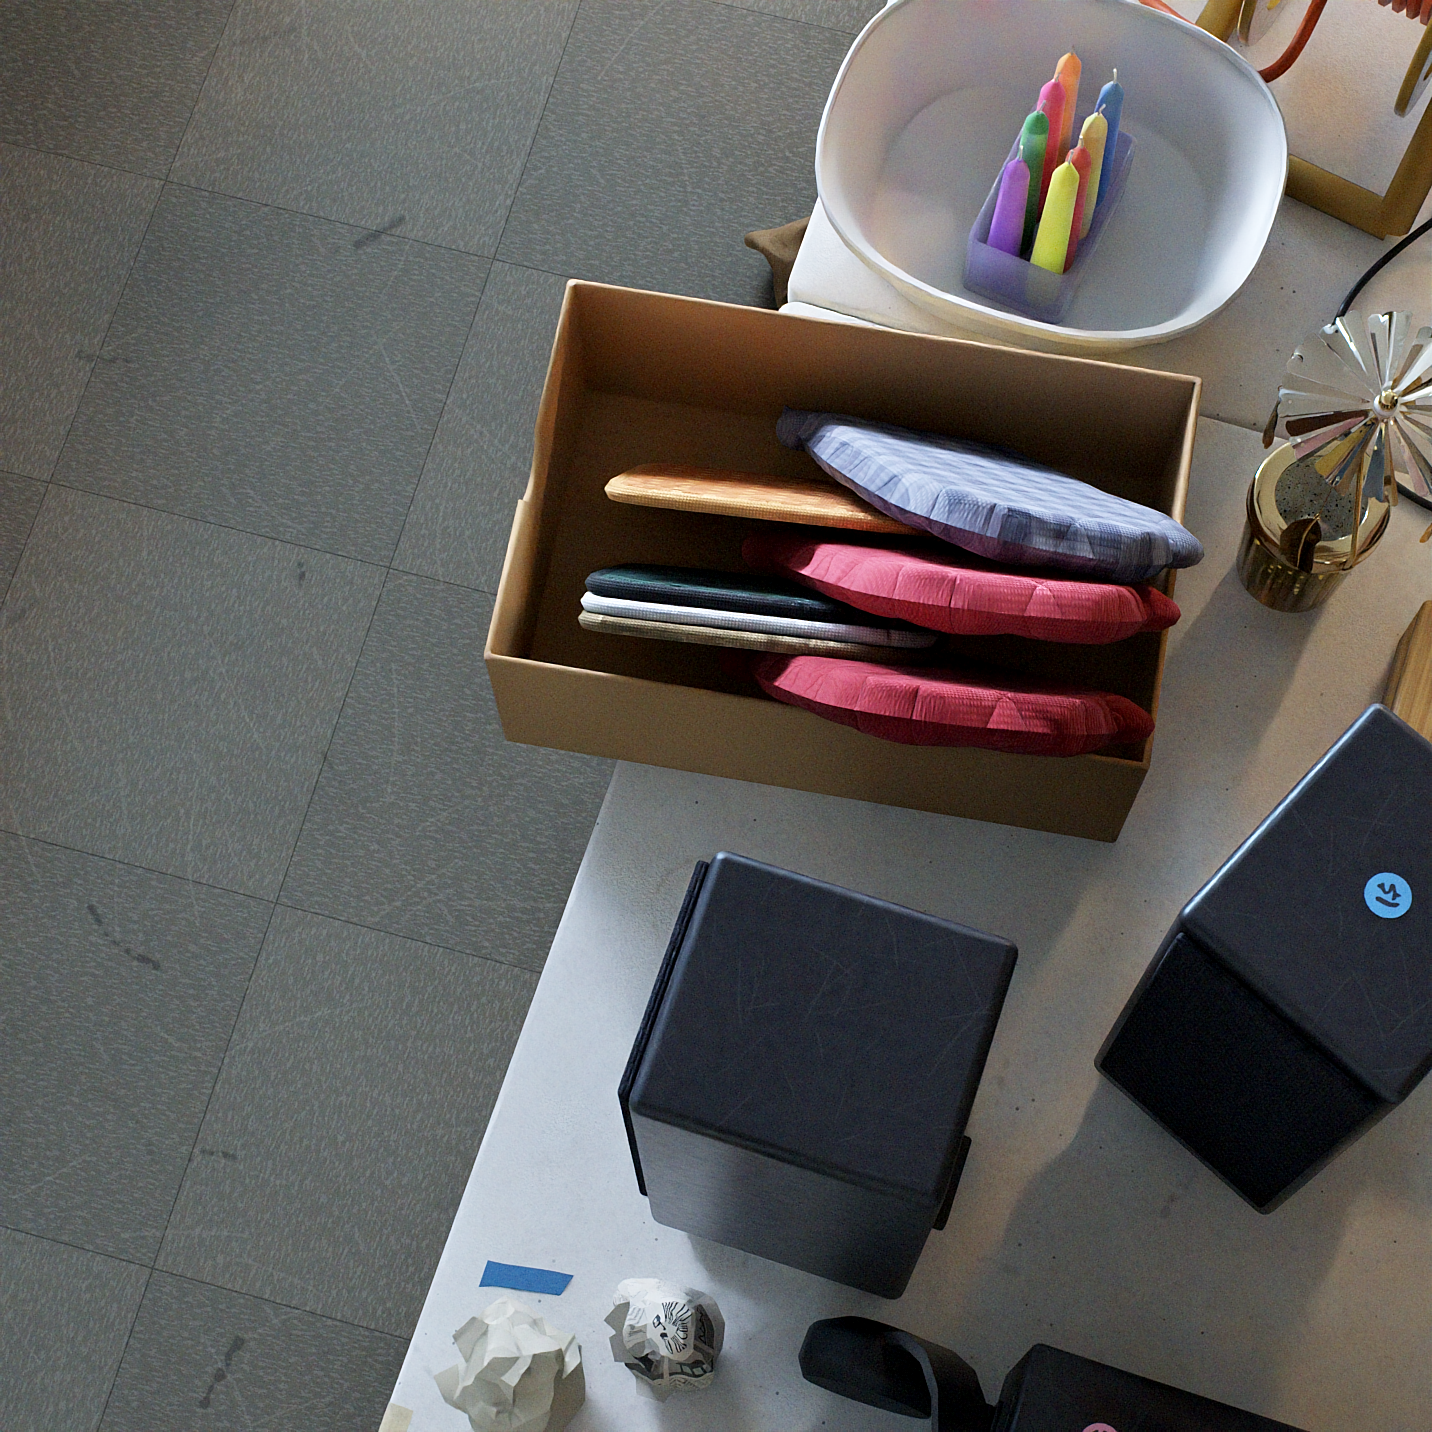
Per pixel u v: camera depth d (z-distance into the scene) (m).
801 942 1.082
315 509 2.298
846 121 1.489
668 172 2.400
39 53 2.445
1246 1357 1.339
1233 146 1.508
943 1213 1.281
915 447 1.359
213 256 2.377
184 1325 2.078
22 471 2.311
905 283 1.445
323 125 2.418
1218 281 1.466
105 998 2.162
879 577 1.216
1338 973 1.076
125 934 2.179
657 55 2.438
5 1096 2.137
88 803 2.215
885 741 1.335
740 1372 1.339
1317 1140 1.147
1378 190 1.549
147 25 2.453
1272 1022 1.078
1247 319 1.523
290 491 2.303
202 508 2.299
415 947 2.173
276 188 2.398
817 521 1.314
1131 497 1.484
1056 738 1.175
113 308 2.361
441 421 2.323
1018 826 1.426
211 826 2.208
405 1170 2.115
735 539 1.478
